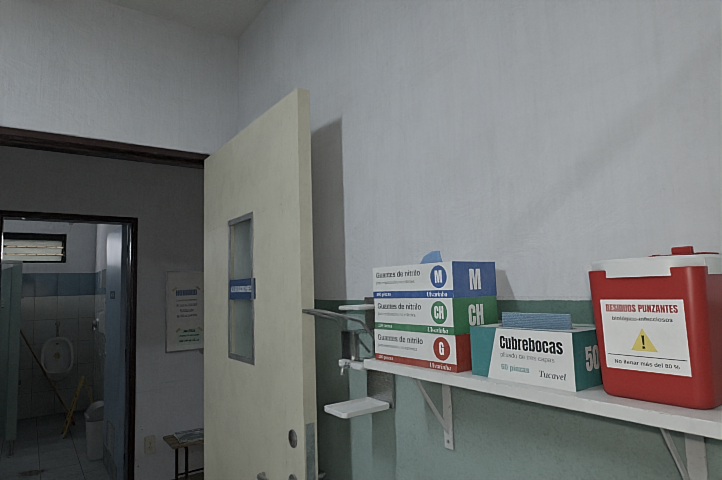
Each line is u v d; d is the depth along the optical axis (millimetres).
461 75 1036
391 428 1195
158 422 3606
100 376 5807
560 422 820
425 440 1093
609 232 761
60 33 1773
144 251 3670
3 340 4836
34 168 3304
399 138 1204
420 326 906
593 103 789
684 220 674
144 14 1959
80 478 3953
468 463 986
